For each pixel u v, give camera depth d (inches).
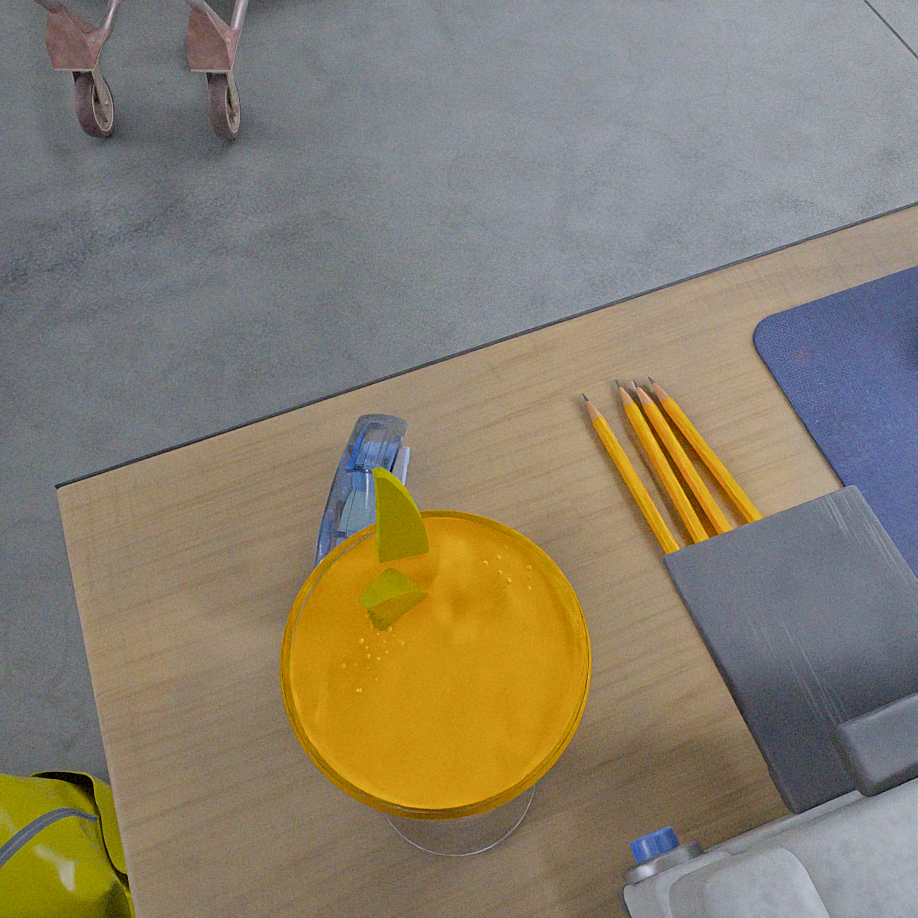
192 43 66.79
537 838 15.34
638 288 65.61
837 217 68.24
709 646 13.51
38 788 40.88
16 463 60.16
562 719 8.68
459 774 8.52
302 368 63.11
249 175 71.76
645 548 17.73
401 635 9.04
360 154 72.52
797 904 9.02
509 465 18.65
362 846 15.35
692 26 78.65
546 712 8.76
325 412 19.36
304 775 15.91
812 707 13.01
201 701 16.56
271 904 14.97
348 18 80.28
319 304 65.66
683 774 15.76
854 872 9.67
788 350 19.70
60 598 55.67
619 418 19.11
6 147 73.89
